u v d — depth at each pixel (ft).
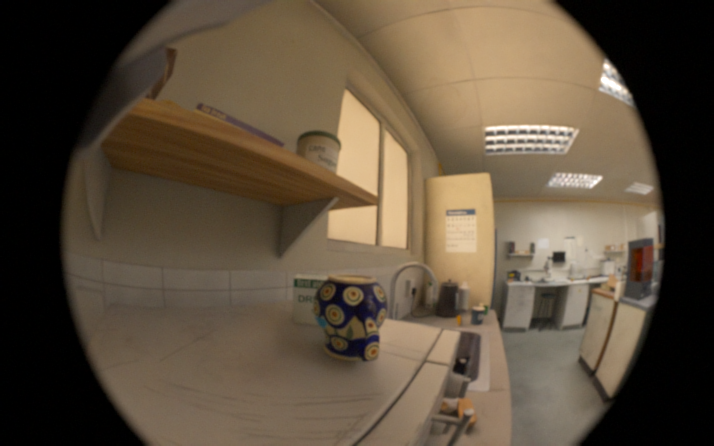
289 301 1.268
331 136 1.201
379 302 0.597
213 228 0.998
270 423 0.226
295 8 1.118
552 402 1.592
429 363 0.553
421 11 1.439
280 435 0.199
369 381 0.453
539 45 0.959
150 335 0.302
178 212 0.782
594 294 2.770
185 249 0.825
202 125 0.394
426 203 4.933
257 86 1.128
